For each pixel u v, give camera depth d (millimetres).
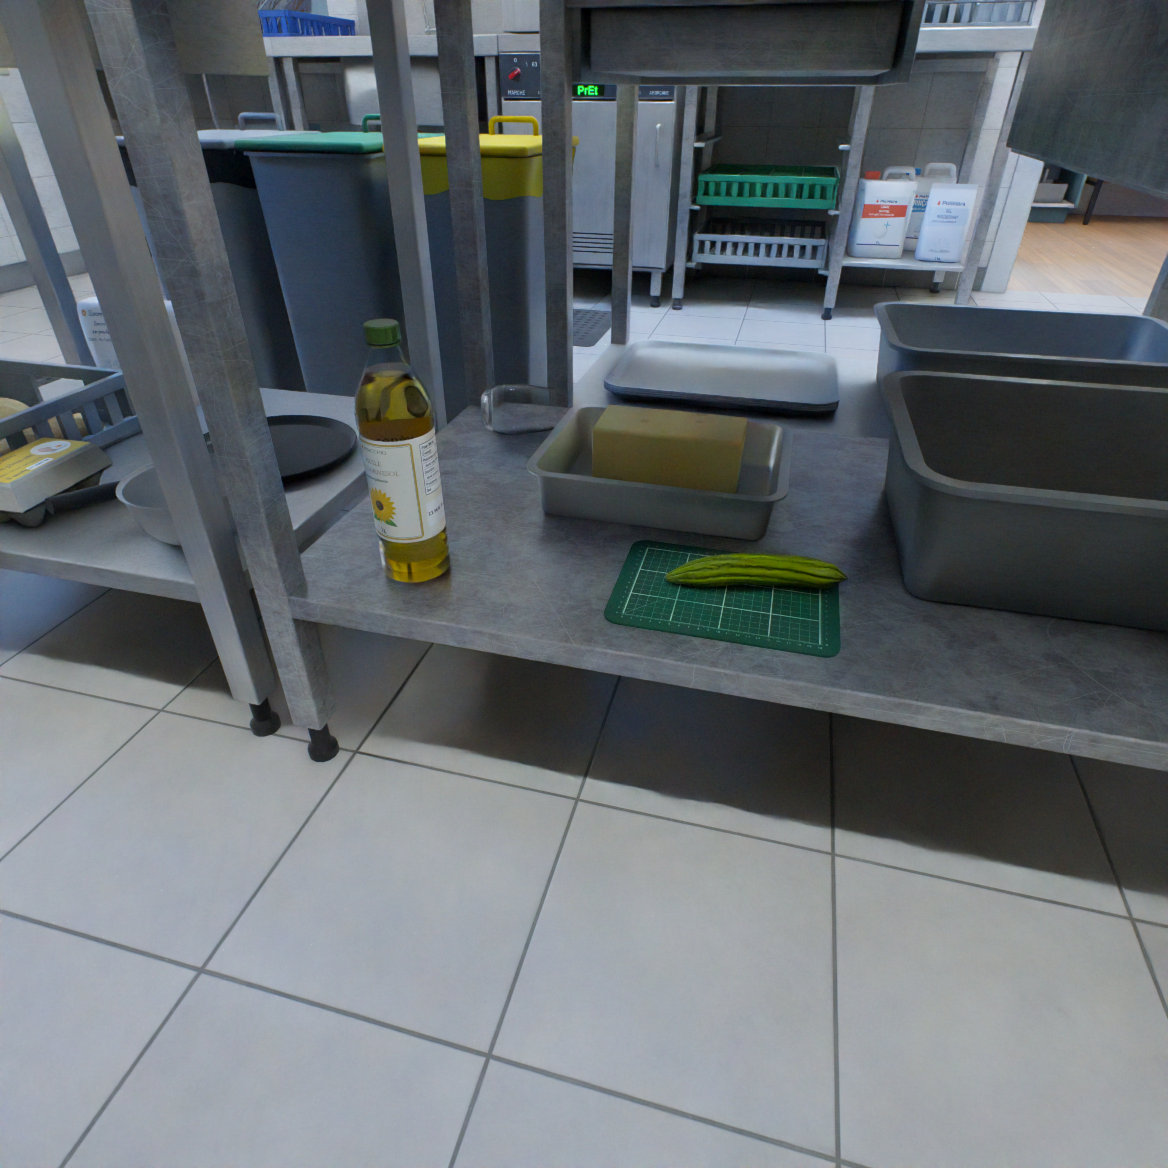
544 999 708
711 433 945
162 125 570
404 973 729
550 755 969
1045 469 995
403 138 1102
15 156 1303
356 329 1593
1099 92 670
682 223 2784
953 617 783
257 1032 683
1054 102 794
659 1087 646
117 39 543
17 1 567
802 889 807
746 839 861
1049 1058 667
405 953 746
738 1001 707
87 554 922
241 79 3576
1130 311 2958
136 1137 615
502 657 1136
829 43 1050
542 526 944
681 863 834
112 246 658
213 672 1105
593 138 2692
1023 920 778
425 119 2911
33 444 1030
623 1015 696
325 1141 612
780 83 1463
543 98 1133
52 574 928
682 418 988
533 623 772
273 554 780
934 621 777
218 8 942
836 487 1041
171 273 634
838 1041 678
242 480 736
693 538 920
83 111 612
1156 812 896
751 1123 624
